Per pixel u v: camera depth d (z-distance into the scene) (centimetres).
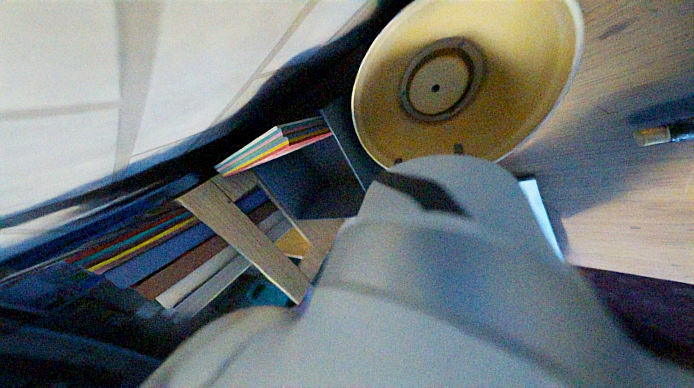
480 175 7.3
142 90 9.2
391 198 7.9
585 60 19.4
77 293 524.2
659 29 17.9
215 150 50.0
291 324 6.2
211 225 28.5
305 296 299.1
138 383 599.3
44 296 489.8
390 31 15.8
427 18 17.6
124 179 26.4
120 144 14.1
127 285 23.9
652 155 21.9
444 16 17.8
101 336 561.9
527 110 16.4
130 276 24.0
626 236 27.2
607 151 22.6
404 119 26.9
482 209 6.1
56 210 26.9
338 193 39.1
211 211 28.7
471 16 17.6
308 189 42.8
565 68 13.3
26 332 508.1
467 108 23.4
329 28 14.7
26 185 14.7
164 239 26.4
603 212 26.3
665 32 17.9
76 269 34.5
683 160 21.6
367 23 20.2
